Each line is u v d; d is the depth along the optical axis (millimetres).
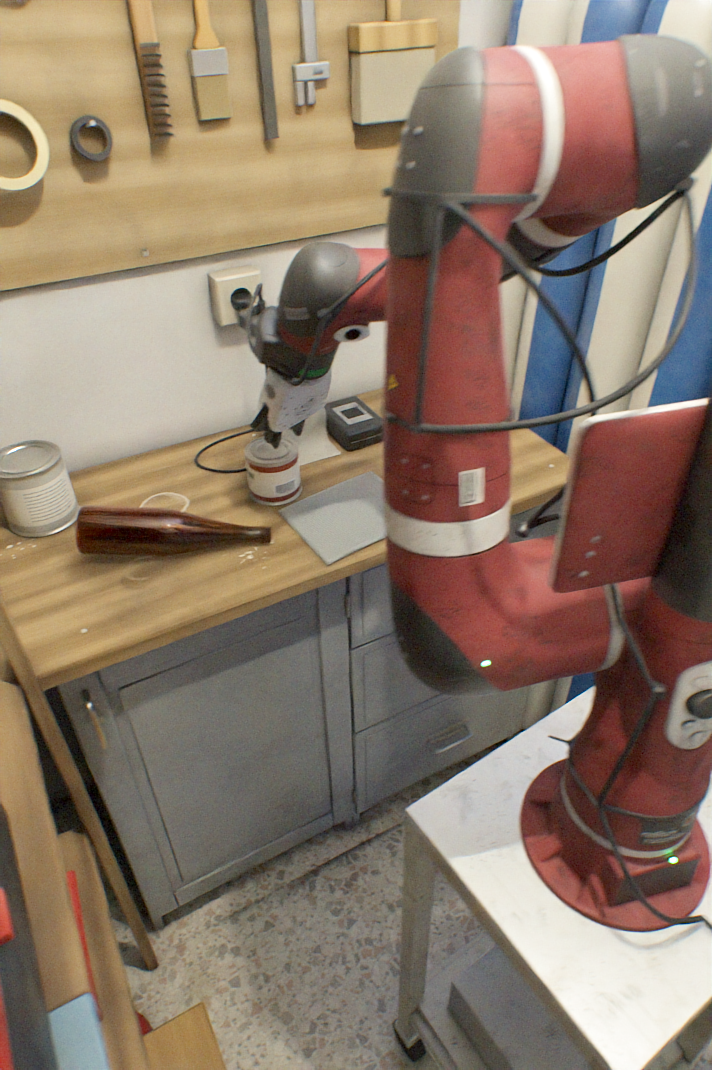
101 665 994
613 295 1189
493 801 903
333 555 1127
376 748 1530
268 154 1185
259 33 1071
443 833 872
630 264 1151
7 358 1177
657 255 1133
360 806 1631
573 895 804
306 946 1510
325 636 1256
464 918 1547
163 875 1408
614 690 713
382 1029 1395
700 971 755
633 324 1201
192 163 1138
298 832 1564
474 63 458
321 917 1553
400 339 534
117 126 1065
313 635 1249
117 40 1012
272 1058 1364
